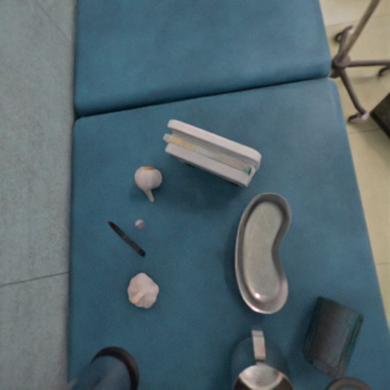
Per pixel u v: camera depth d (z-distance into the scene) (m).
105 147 0.568
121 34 0.620
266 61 0.538
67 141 0.610
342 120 0.493
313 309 0.436
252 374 0.433
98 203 0.545
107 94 0.594
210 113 0.538
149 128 0.557
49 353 0.485
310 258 0.452
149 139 0.552
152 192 0.528
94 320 0.499
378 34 1.228
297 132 0.498
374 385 0.402
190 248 0.493
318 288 0.441
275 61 0.535
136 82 0.586
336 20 1.279
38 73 0.536
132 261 0.508
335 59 1.080
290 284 0.450
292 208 0.473
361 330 0.418
